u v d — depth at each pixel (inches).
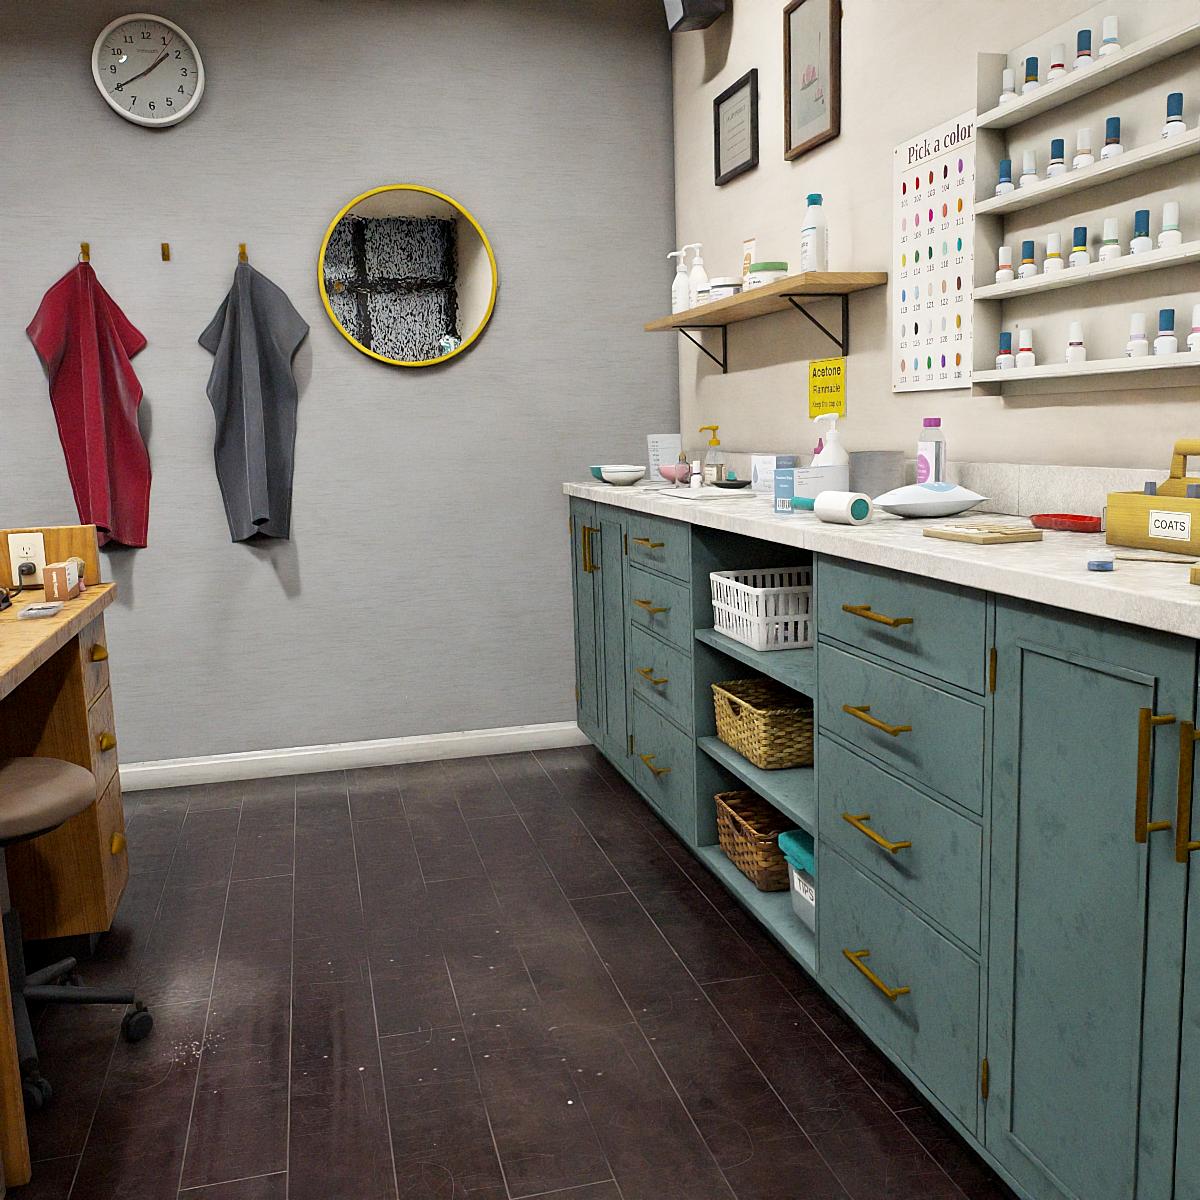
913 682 65.12
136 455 137.42
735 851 100.53
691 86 140.92
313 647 146.12
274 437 141.29
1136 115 67.67
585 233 147.45
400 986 90.11
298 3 135.42
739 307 114.24
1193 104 63.40
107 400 134.99
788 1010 84.56
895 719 67.47
